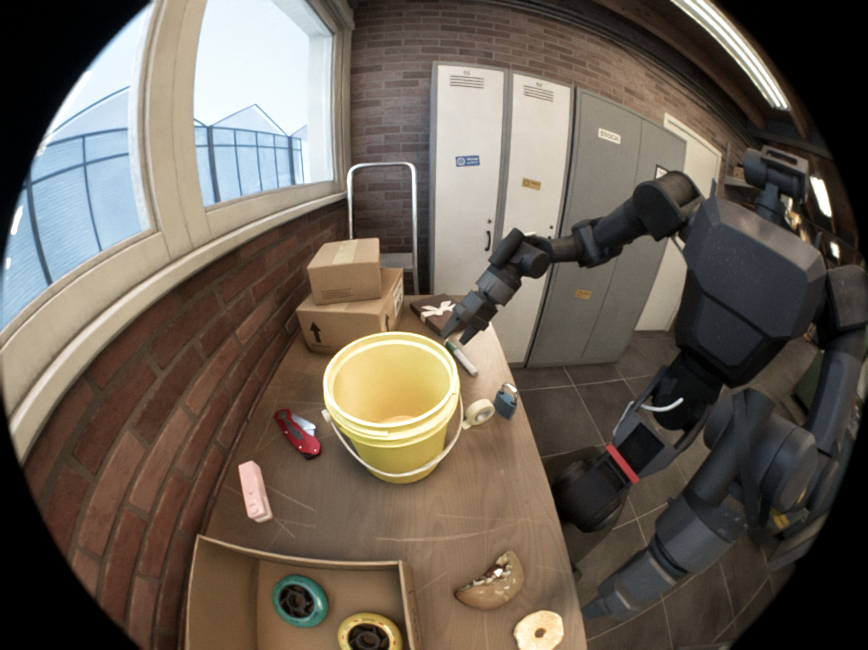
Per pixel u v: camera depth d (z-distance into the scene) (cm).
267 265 62.0
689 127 95.2
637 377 163.0
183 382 31.5
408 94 107.7
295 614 15.8
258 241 55.9
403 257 134.0
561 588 20.8
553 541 27.5
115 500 10.6
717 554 6.1
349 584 22.2
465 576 24.4
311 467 37.9
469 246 122.9
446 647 15.1
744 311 19.1
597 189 103.5
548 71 94.6
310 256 91.6
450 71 72.4
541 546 27.1
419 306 80.6
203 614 7.2
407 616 12.4
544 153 94.9
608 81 91.1
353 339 59.7
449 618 19.0
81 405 9.8
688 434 32.8
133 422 18.8
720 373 26.0
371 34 79.4
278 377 55.8
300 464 38.1
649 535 68.6
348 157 124.7
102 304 15.6
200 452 32.5
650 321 212.3
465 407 51.1
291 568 22.4
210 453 35.3
